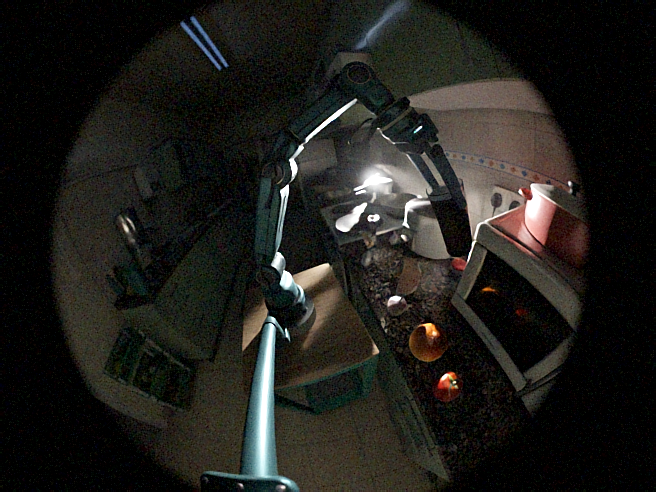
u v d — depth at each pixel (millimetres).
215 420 716
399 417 463
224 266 1929
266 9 407
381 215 960
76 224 360
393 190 1213
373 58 371
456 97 275
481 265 263
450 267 463
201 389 938
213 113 2512
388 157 1109
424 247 548
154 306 740
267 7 384
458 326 332
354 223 912
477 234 259
